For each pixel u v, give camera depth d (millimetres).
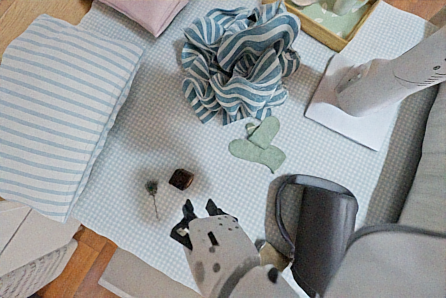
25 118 325
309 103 464
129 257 887
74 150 353
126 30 498
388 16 506
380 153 445
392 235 106
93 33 393
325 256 296
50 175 335
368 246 100
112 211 423
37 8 444
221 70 451
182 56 446
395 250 86
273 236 414
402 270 69
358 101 400
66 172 350
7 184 325
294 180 416
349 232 296
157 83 473
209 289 133
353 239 128
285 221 419
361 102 395
